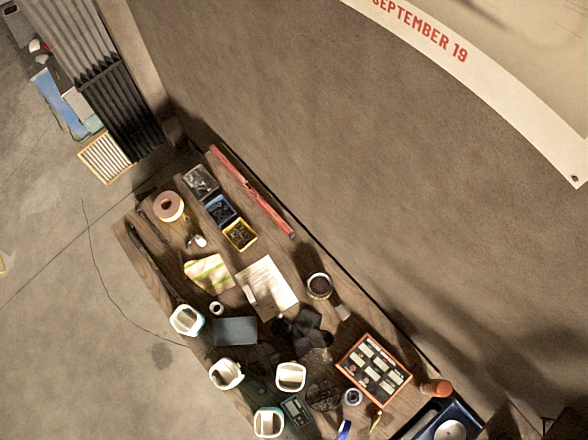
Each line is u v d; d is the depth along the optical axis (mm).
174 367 2201
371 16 478
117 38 1658
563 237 438
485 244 622
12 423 2011
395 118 612
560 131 345
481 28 347
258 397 1327
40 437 1980
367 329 1417
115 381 2157
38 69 2152
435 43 422
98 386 2139
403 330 1415
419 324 1209
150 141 2585
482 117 445
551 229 453
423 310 1095
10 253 2520
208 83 1358
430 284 934
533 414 851
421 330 1232
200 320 1348
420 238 823
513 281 610
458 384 1268
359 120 711
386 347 1387
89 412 2066
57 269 2462
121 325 2305
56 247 2531
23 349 2220
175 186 1680
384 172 767
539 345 644
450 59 421
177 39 1291
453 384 1322
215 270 1519
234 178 1685
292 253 1544
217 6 837
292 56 741
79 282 2422
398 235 909
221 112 1485
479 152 494
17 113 3128
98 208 2646
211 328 1433
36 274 2449
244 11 755
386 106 610
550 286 521
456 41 392
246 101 1158
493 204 539
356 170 868
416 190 709
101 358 2215
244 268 1524
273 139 1195
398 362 1321
